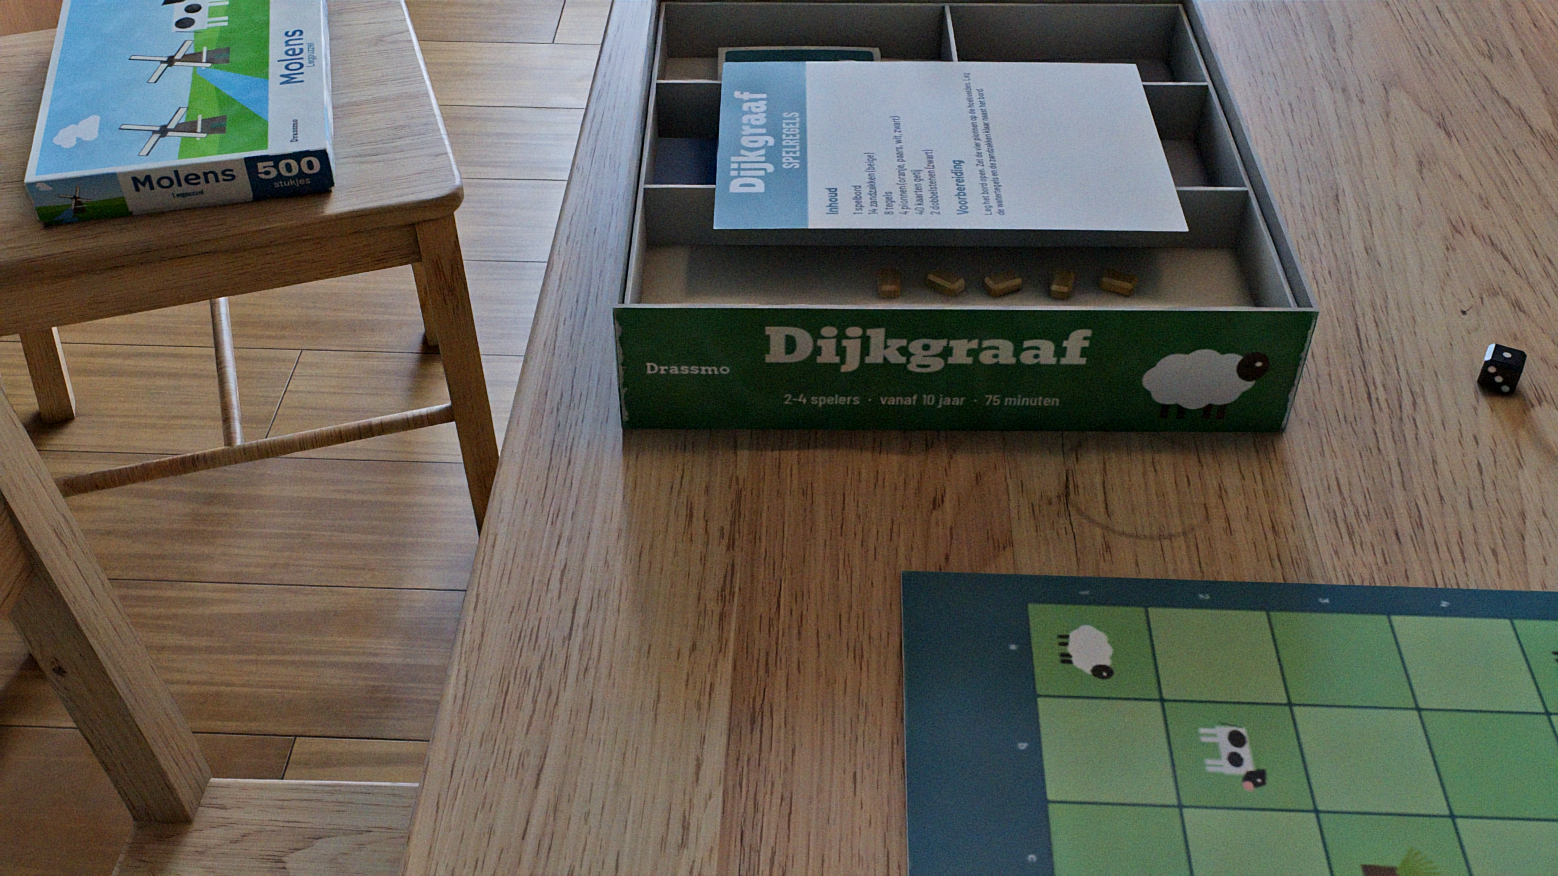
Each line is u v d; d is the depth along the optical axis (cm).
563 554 64.8
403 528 171.6
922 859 54.0
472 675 60.2
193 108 138.5
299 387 188.7
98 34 148.2
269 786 92.2
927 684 59.5
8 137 143.6
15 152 141.8
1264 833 54.7
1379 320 75.9
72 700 83.5
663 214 75.1
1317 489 67.5
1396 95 91.1
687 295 73.4
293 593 164.7
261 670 157.2
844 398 69.0
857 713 58.8
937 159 75.6
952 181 74.2
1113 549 64.9
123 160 132.5
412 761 149.2
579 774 56.9
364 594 164.6
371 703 154.2
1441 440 69.7
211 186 133.9
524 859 54.3
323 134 135.4
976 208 72.6
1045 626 61.6
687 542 65.3
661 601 62.9
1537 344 74.6
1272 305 70.1
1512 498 67.1
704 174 80.8
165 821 90.4
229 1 152.9
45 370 179.5
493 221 213.7
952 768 56.7
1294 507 66.7
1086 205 72.8
